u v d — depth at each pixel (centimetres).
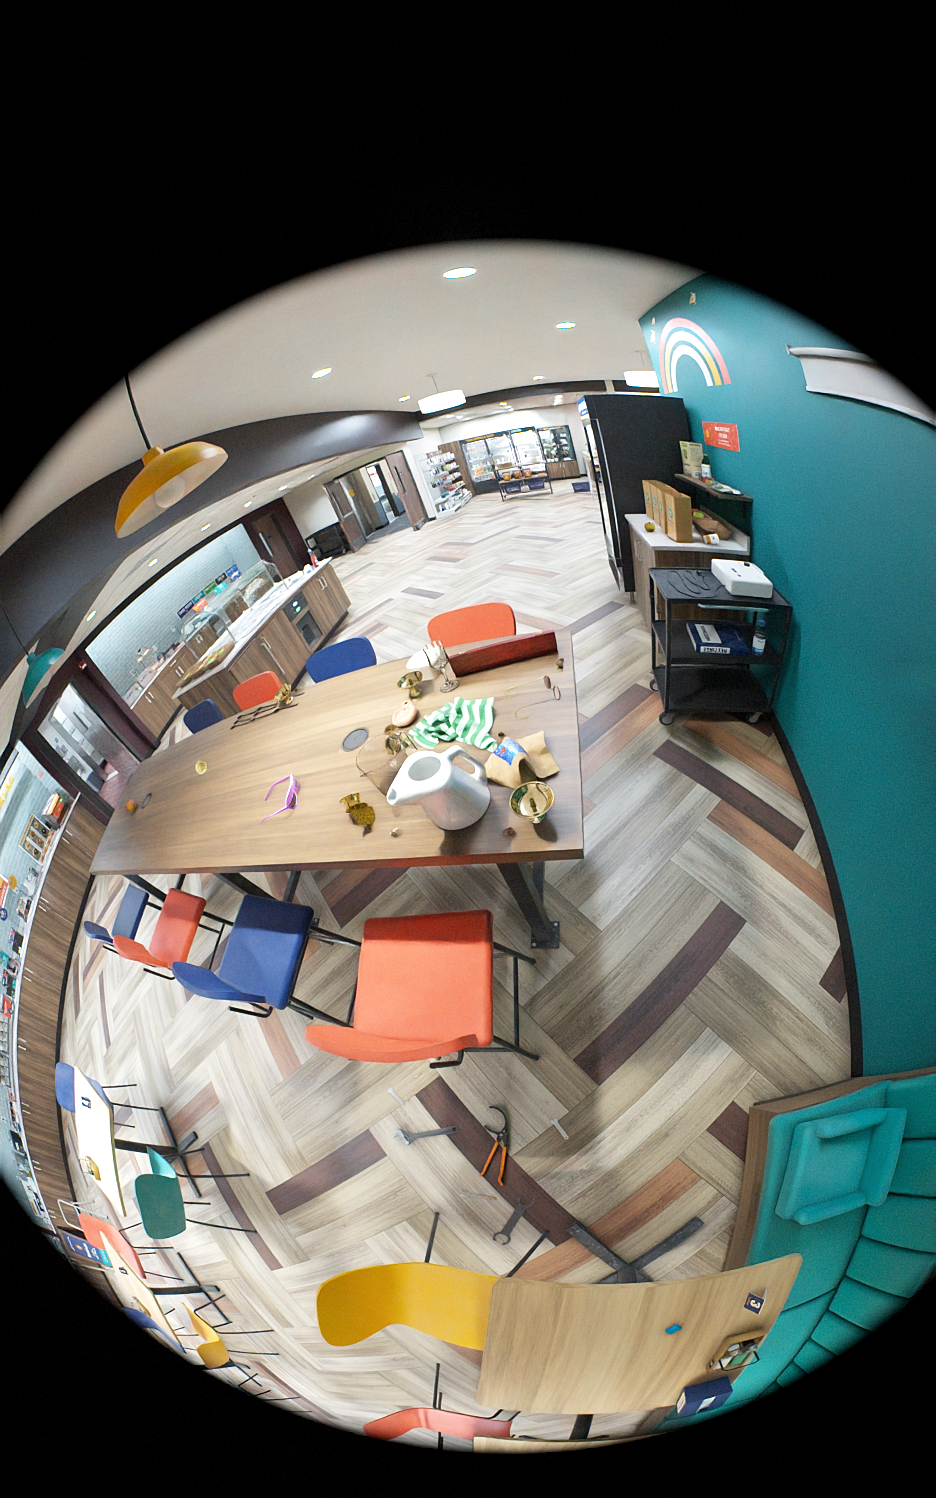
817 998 124.3
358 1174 126.9
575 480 755.8
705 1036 132.3
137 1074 168.2
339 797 109.0
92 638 265.8
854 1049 104.0
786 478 86.1
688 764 198.5
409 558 526.4
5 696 75.4
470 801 87.7
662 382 125.9
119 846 146.7
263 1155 134.2
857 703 106.3
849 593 87.3
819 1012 121.0
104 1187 53.3
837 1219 44.8
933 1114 36.0
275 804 116.2
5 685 65.3
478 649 116.2
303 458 228.9
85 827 308.5
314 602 360.1
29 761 209.9
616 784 202.2
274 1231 106.9
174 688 461.2
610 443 167.0
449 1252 101.3
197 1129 143.5
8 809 185.6
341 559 704.0
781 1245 48.5
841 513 66.3
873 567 65.8
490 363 205.8
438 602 378.0
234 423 116.3
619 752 212.6
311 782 116.4
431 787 79.8
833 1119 61.4
